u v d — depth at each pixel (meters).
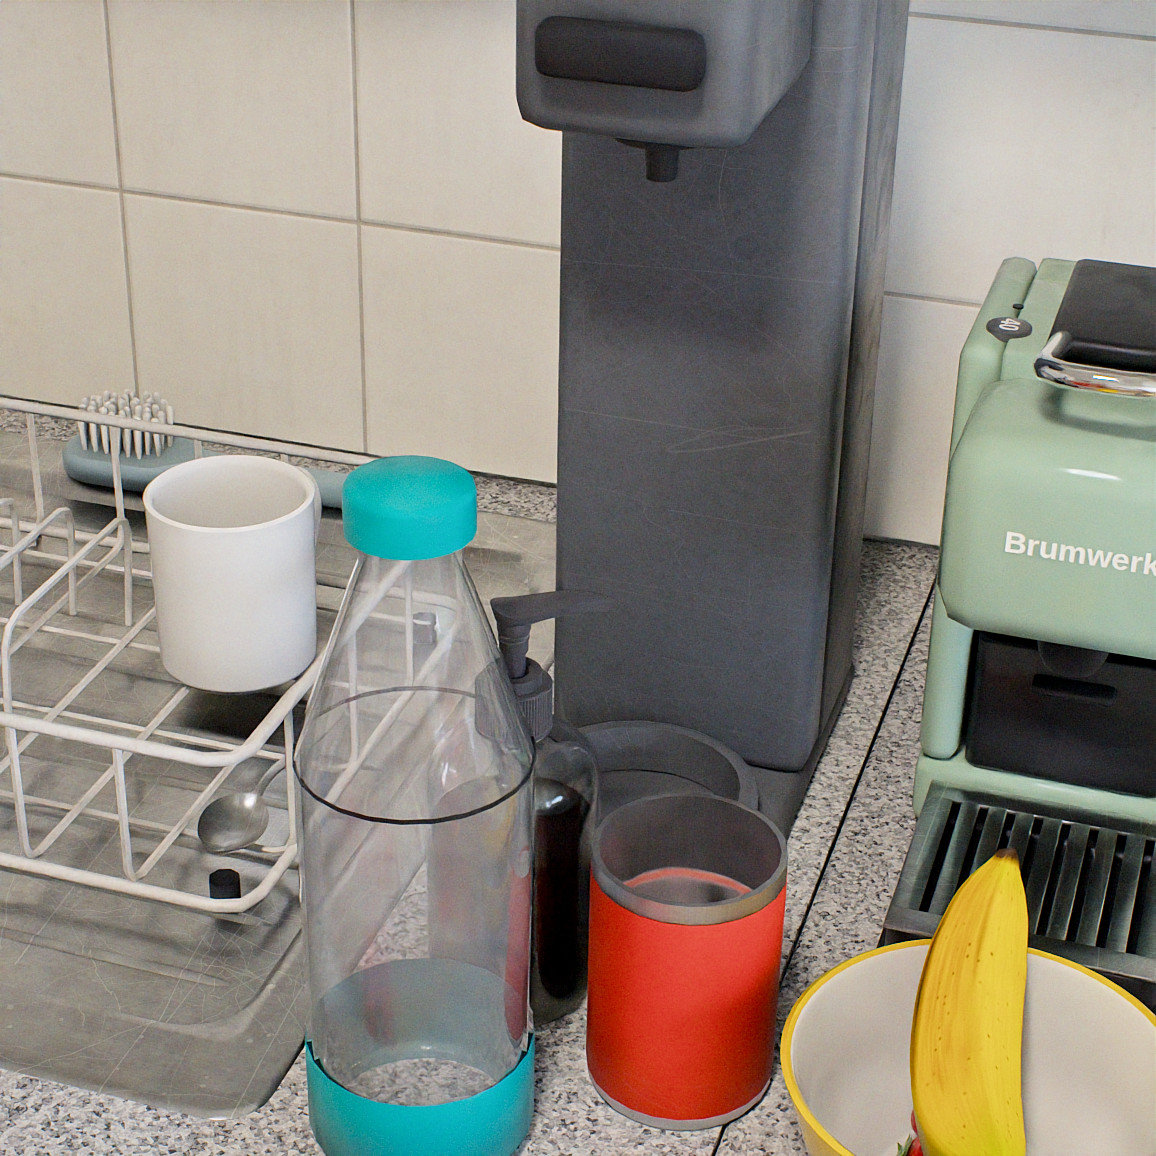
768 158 0.925
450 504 0.734
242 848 1.008
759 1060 0.876
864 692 1.159
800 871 1.025
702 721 1.061
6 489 1.354
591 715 1.078
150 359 1.393
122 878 1.024
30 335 1.412
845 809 1.071
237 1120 0.878
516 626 0.863
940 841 0.989
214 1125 0.876
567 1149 0.868
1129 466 0.856
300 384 1.368
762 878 0.882
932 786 1.024
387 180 1.288
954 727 1.021
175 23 1.283
